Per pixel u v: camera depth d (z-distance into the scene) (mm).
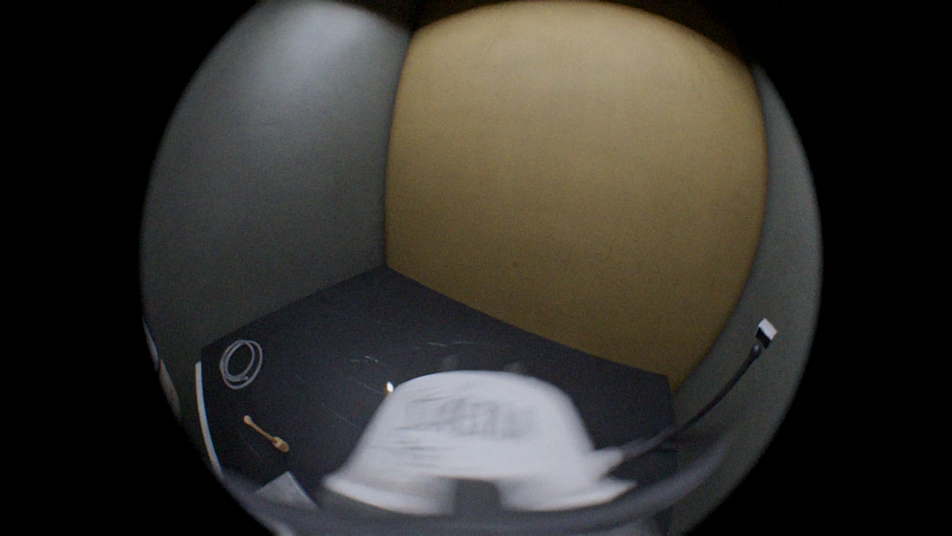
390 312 514
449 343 450
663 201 310
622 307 424
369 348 384
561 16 222
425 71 471
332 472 118
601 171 367
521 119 411
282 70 163
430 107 512
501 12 279
